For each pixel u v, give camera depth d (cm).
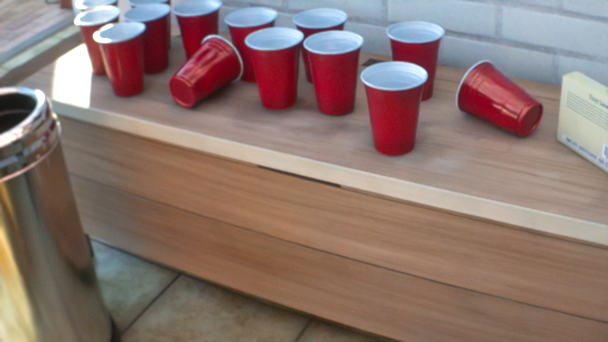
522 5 130.8
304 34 126.5
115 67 123.6
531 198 101.1
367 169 107.3
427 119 120.8
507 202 100.3
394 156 110.5
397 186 105.3
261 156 112.6
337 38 122.0
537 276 108.0
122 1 166.3
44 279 111.3
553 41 131.5
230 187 123.8
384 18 142.6
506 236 106.7
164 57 136.1
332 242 120.5
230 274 134.9
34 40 278.3
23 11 318.2
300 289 129.1
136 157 130.2
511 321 114.0
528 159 110.2
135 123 120.8
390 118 106.3
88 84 133.0
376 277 120.4
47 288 112.2
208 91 123.4
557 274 106.5
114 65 123.3
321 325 142.9
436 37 125.6
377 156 110.5
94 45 131.9
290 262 126.7
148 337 137.1
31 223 106.3
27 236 106.4
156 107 124.2
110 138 130.9
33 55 266.5
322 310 129.5
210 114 121.9
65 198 113.9
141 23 127.0
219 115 121.6
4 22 306.1
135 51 124.0
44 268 110.7
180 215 132.7
